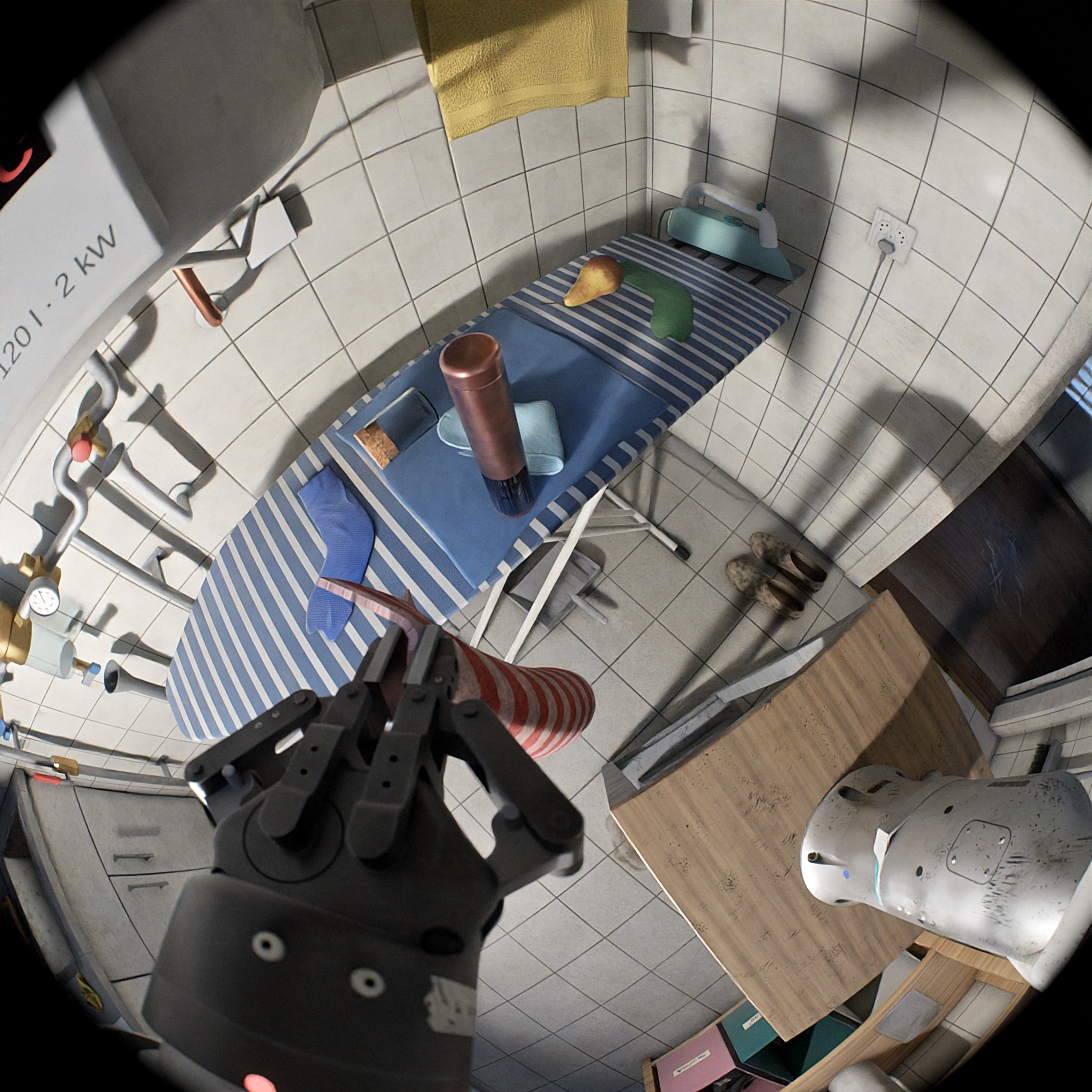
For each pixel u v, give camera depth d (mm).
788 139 541
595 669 1320
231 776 103
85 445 331
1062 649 1038
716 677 1271
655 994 845
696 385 600
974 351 553
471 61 259
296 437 748
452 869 86
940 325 589
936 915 134
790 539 1427
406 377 658
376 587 516
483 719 131
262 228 424
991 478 1432
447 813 104
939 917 130
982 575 1264
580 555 1456
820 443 1105
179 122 70
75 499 372
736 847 344
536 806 103
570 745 1232
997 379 539
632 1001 840
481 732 126
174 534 637
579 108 607
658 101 649
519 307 706
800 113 471
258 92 95
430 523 544
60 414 340
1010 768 821
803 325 888
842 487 1138
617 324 667
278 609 515
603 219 898
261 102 101
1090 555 1163
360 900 76
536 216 775
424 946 69
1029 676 1046
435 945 68
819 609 1316
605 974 900
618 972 899
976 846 132
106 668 571
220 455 637
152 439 508
